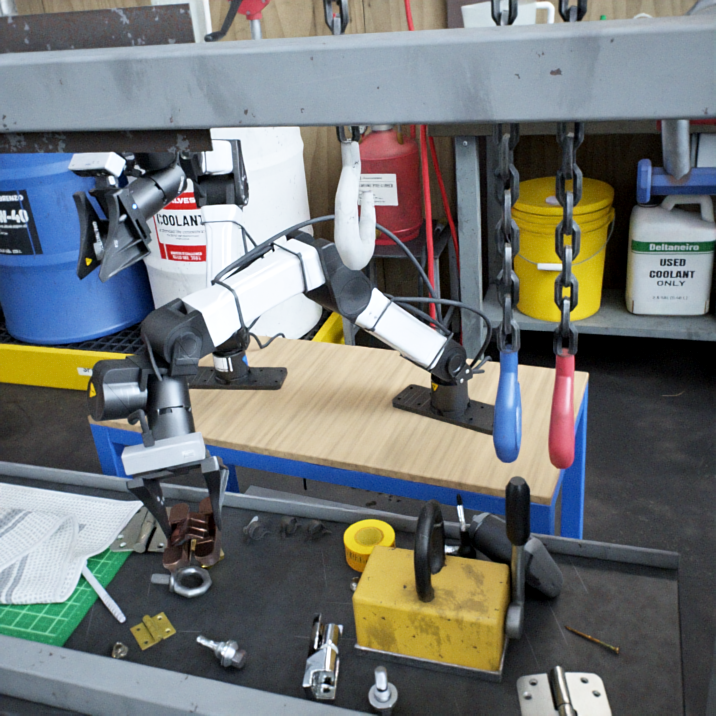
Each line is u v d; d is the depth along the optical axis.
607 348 2.755
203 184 1.502
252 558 1.083
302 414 1.431
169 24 0.552
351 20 2.678
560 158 2.666
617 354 2.713
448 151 2.769
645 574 0.995
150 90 0.533
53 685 0.877
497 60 0.459
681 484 2.090
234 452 1.385
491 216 2.681
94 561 1.101
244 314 1.052
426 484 1.253
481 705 0.851
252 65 0.505
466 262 2.261
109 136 0.605
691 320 2.415
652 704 0.834
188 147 0.589
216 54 0.509
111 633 0.987
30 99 0.565
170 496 1.211
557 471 1.223
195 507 1.191
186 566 1.080
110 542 1.122
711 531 1.928
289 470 1.353
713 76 0.429
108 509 1.200
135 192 1.165
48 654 0.901
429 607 0.866
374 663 0.912
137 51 0.535
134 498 1.223
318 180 2.963
